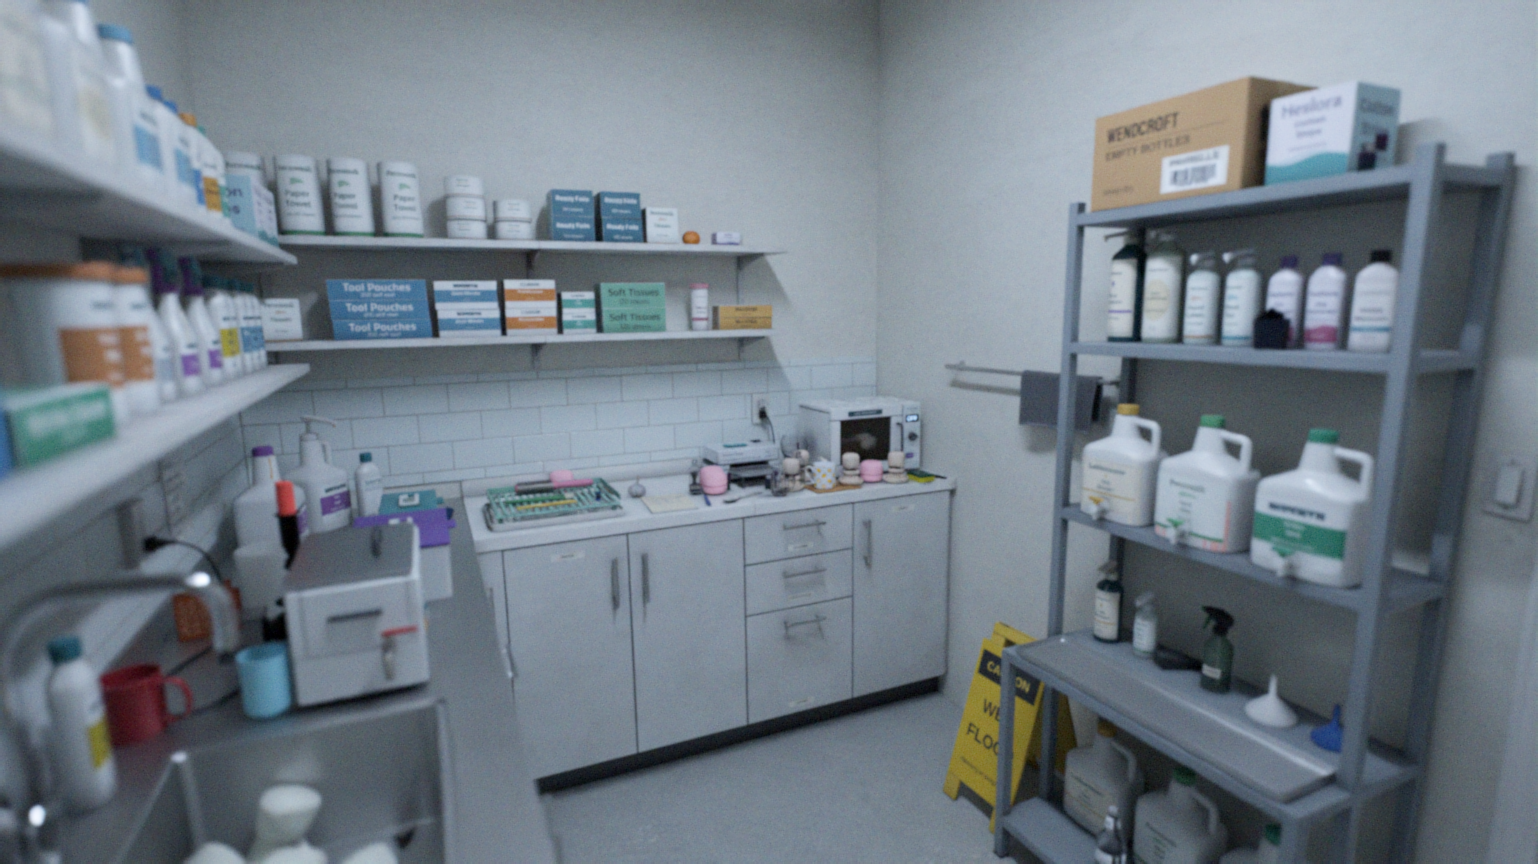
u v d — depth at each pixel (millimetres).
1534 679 1382
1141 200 1753
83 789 1002
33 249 1185
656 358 2906
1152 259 1829
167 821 1076
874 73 3106
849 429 3144
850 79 3066
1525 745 1401
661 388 2924
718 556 2509
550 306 2543
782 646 2664
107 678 1183
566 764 2397
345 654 1258
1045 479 2460
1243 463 1638
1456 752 1512
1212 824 1786
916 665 2929
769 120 2951
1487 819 1475
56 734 983
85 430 833
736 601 2562
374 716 1239
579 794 2467
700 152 2857
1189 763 1573
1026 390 2407
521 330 2519
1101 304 2201
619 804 2414
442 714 1236
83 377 940
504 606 2243
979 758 2349
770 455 2890
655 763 2616
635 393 2884
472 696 1291
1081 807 2082
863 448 3187
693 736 2571
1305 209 1648
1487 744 1465
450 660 1425
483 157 2555
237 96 2257
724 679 2588
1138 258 1892
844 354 3245
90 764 1004
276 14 2267
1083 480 1981
